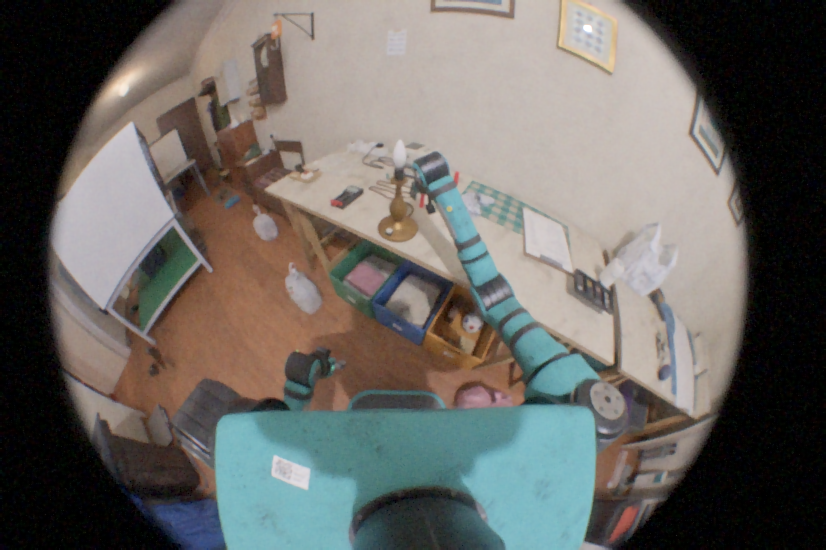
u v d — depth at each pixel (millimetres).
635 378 293
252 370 993
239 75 1038
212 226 1897
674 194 234
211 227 1886
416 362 1106
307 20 509
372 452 82
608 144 409
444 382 1032
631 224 514
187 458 423
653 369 277
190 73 1110
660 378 227
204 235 1796
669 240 349
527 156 708
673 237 320
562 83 374
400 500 63
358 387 1007
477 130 760
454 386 1015
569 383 162
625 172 417
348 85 867
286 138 1477
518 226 696
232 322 1177
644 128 220
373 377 1047
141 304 882
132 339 806
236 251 1617
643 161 312
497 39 376
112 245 374
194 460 455
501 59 445
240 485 51
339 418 95
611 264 462
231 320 1186
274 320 1223
